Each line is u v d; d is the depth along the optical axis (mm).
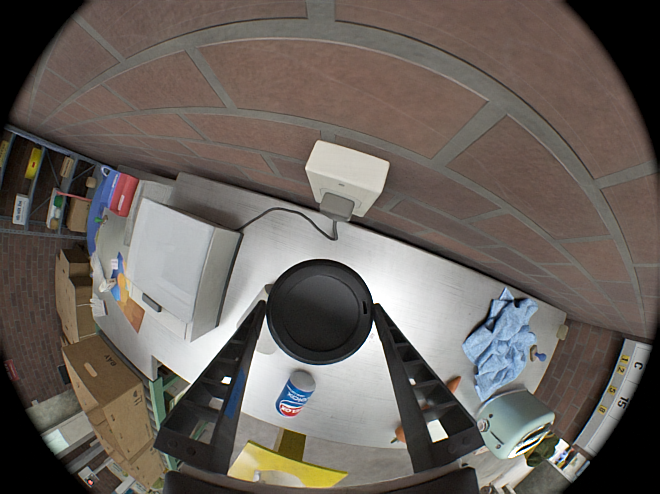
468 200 168
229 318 424
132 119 185
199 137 233
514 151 79
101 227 566
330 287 145
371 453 1119
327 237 418
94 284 556
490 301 400
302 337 133
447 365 396
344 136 154
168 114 169
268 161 271
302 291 141
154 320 433
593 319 299
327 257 422
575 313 386
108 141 339
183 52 72
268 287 367
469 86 59
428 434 52
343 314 141
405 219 324
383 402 399
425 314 407
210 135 220
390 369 105
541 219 117
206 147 272
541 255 180
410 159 150
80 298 929
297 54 77
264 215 432
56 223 770
